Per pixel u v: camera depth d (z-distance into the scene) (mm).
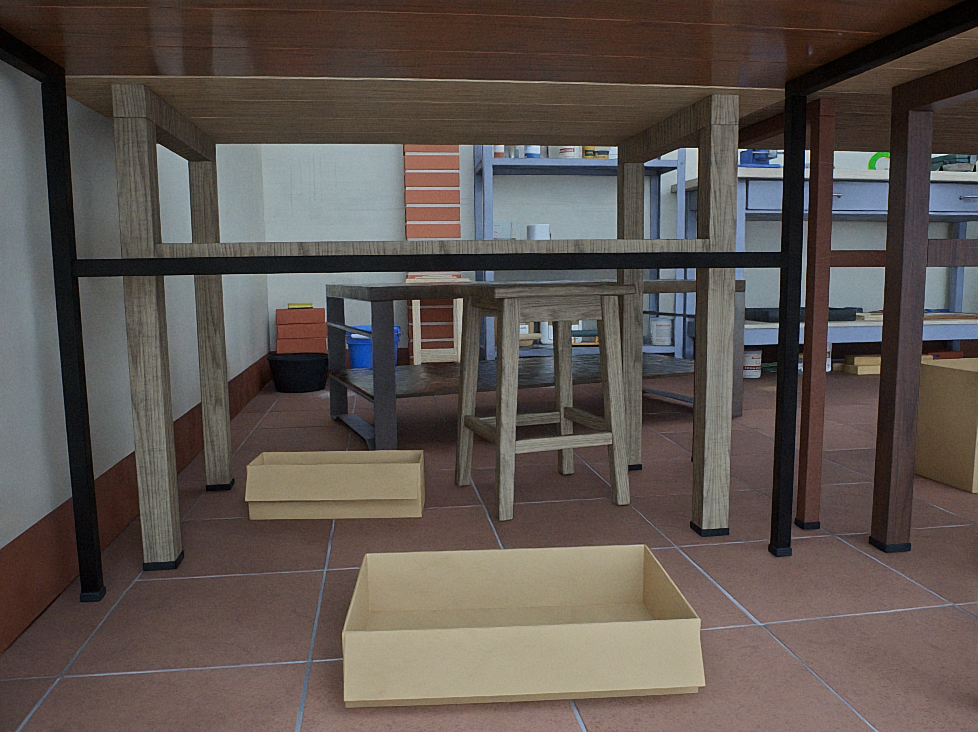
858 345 3880
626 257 1166
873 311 3705
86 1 791
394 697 806
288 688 881
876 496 1294
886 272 1251
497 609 1077
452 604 1078
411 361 3450
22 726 802
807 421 1375
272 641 996
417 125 1525
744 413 2528
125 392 1487
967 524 1403
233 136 1607
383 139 1680
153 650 972
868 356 3441
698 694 857
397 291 1955
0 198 1001
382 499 1460
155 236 1189
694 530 1396
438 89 1224
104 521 1347
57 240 1050
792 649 954
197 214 1624
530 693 813
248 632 1022
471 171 3502
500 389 1458
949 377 1643
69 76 1094
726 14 869
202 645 986
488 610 1074
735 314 2382
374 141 1704
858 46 993
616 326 1525
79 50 964
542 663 824
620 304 1797
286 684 890
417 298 1978
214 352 1664
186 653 964
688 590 1141
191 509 1567
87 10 818
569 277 3627
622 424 1545
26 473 1055
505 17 876
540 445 1493
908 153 1189
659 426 2339
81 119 1290
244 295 2849
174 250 1182
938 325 3293
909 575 1175
